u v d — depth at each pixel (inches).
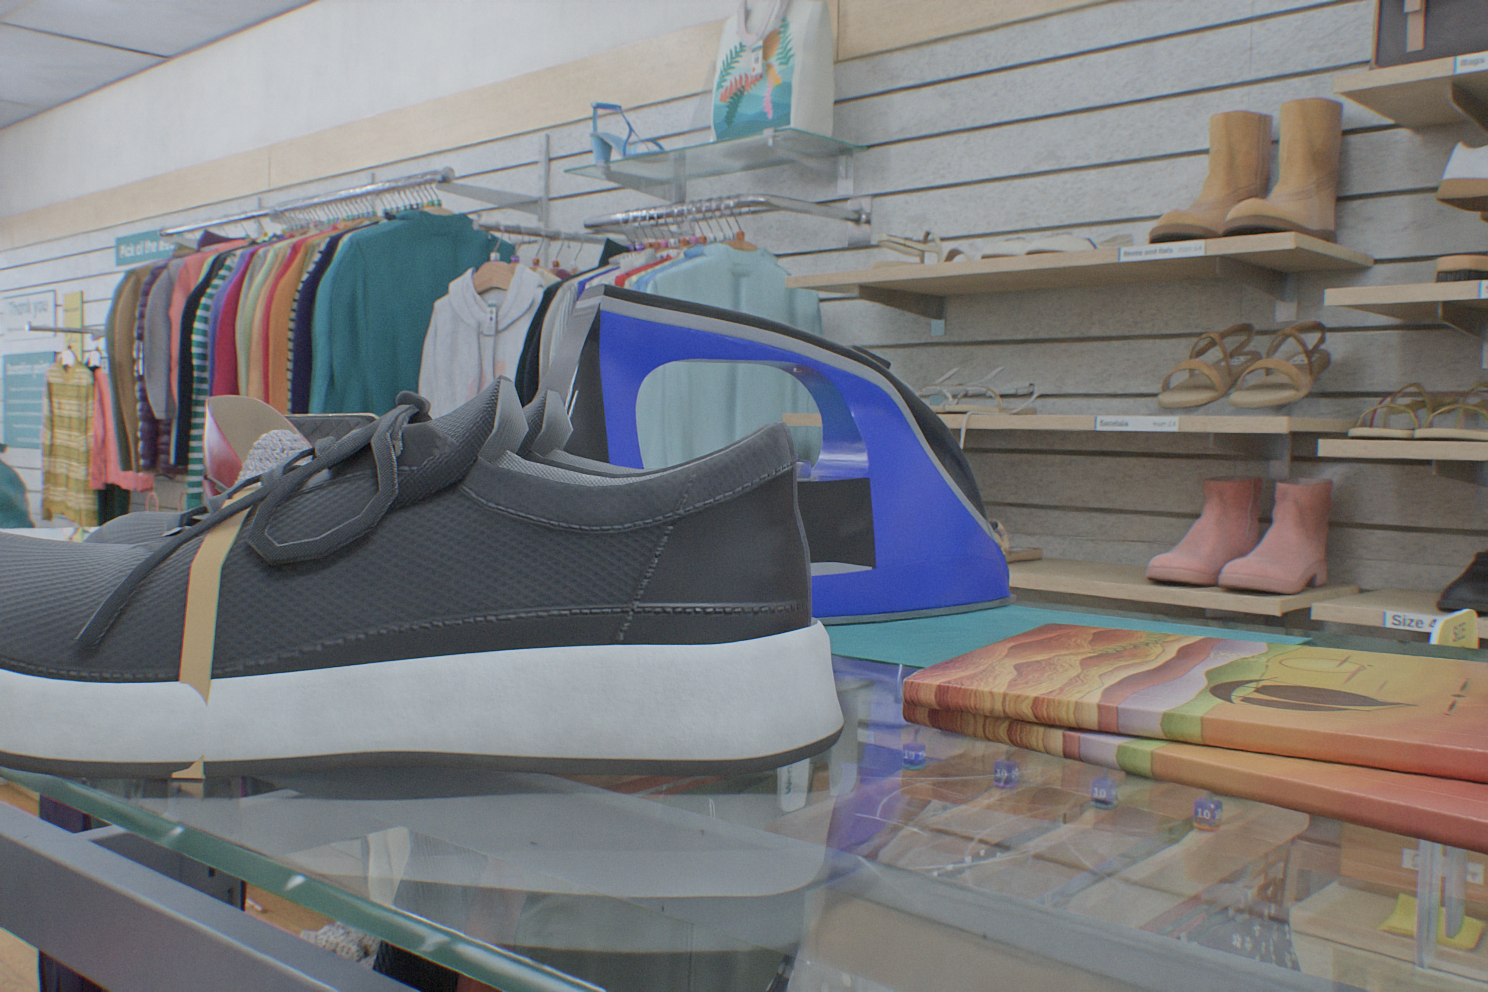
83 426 197.10
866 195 107.38
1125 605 92.45
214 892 43.60
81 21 177.60
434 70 149.54
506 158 139.64
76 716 14.32
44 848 27.53
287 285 126.96
